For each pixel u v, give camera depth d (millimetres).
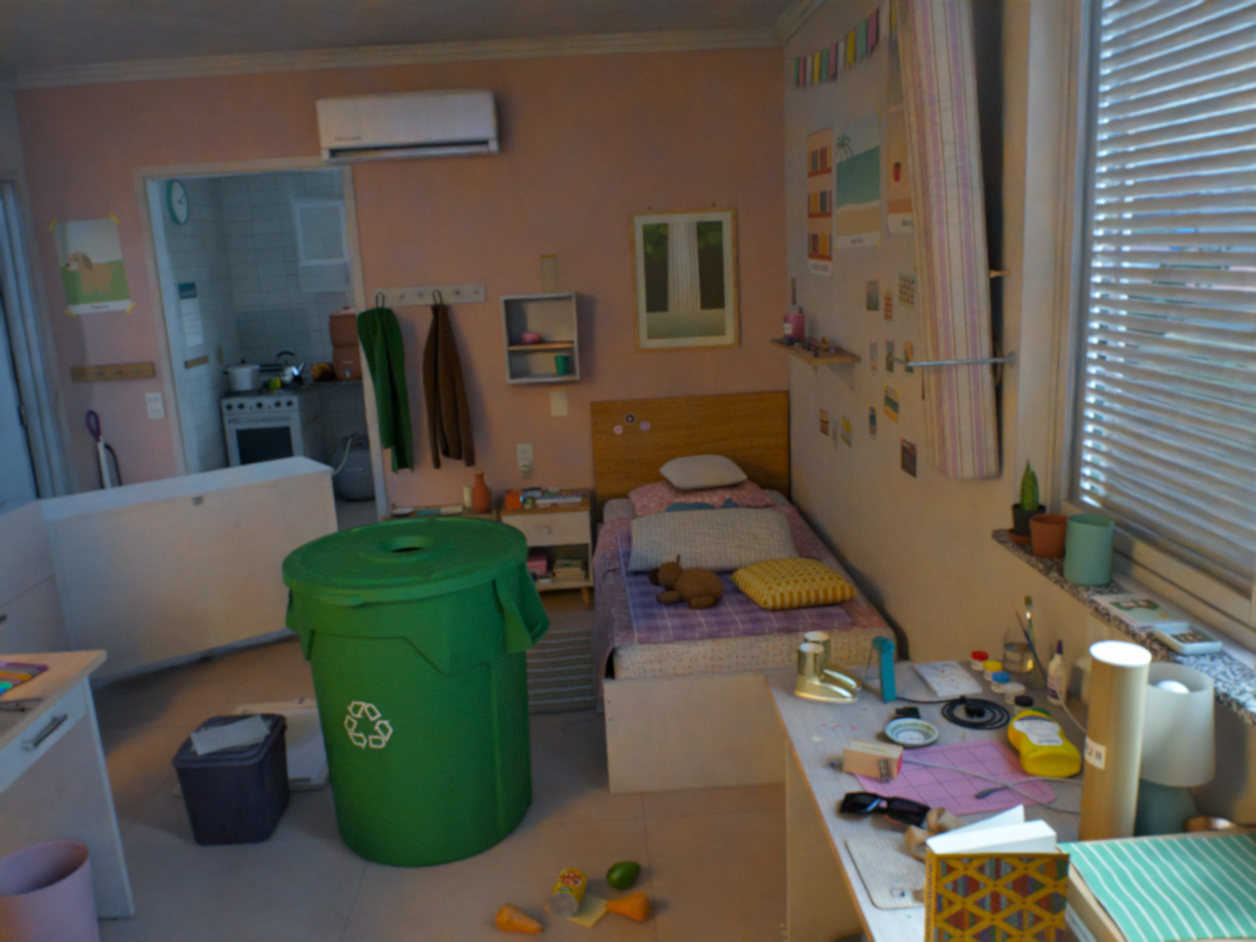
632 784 3080
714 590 3271
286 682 4046
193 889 2707
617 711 3022
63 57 4137
